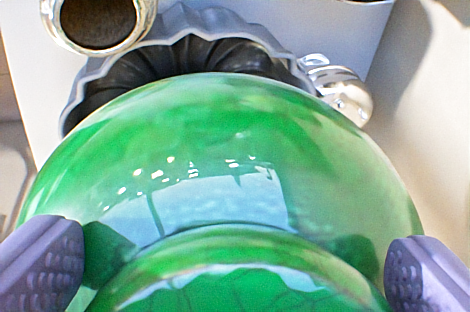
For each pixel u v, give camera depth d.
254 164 0.104
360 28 0.536
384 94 0.565
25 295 0.062
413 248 0.093
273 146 0.108
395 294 0.097
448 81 0.450
